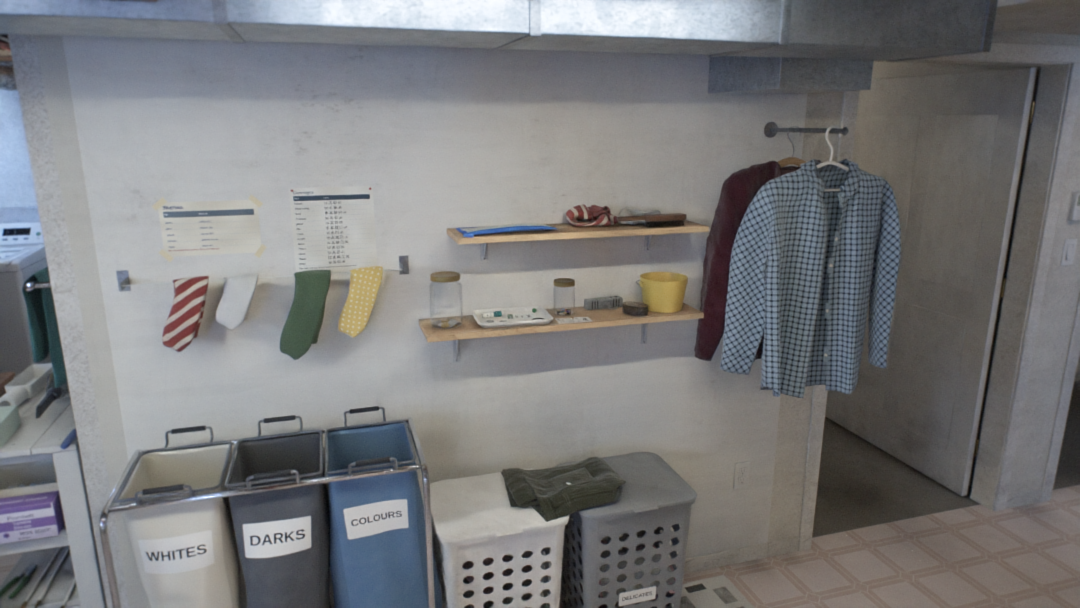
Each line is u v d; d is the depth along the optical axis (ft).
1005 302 10.341
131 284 6.566
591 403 8.303
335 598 6.792
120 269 6.510
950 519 10.572
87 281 6.453
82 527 6.977
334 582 6.696
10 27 4.377
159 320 6.709
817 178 7.118
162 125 6.337
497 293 7.641
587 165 7.601
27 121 6.034
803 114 8.230
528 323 7.178
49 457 6.854
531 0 4.719
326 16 4.391
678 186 7.976
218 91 6.404
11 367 14.321
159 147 6.371
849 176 7.218
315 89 6.637
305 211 6.864
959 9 5.739
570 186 7.600
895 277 7.477
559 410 8.200
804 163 7.150
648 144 7.750
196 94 6.359
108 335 6.610
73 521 6.938
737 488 9.220
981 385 10.710
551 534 6.962
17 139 15.908
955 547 9.879
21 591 7.382
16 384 8.049
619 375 8.325
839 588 9.011
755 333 7.476
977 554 9.719
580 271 7.867
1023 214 9.978
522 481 7.400
